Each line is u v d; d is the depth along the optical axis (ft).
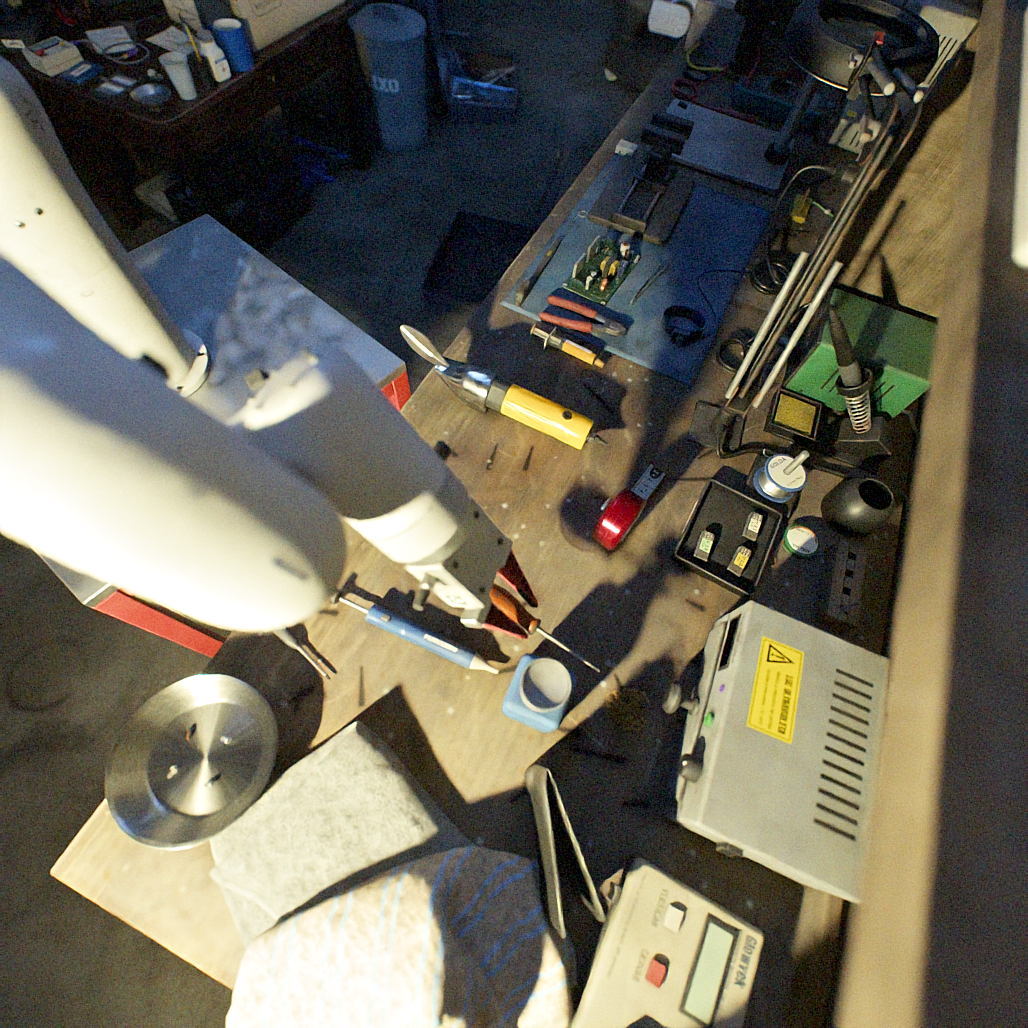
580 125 8.272
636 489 2.040
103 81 4.576
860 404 2.077
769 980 1.422
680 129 2.748
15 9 6.233
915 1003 0.364
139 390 0.595
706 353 2.433
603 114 8.473
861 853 1.319
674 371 2.366
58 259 1.454
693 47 3.598
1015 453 0.594
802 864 1.297
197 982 3.409
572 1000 1.368
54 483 0.553
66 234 1.428
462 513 1.133
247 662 1.666
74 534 0.577
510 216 7.129
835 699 1.486
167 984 3.392
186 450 0.617
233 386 2.024
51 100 5.139
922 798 0.429
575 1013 1.313
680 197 2.881
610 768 1.621
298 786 1.429
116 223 6.412
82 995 3.334
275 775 1.534
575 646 1.780
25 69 4.613
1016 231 0.768
